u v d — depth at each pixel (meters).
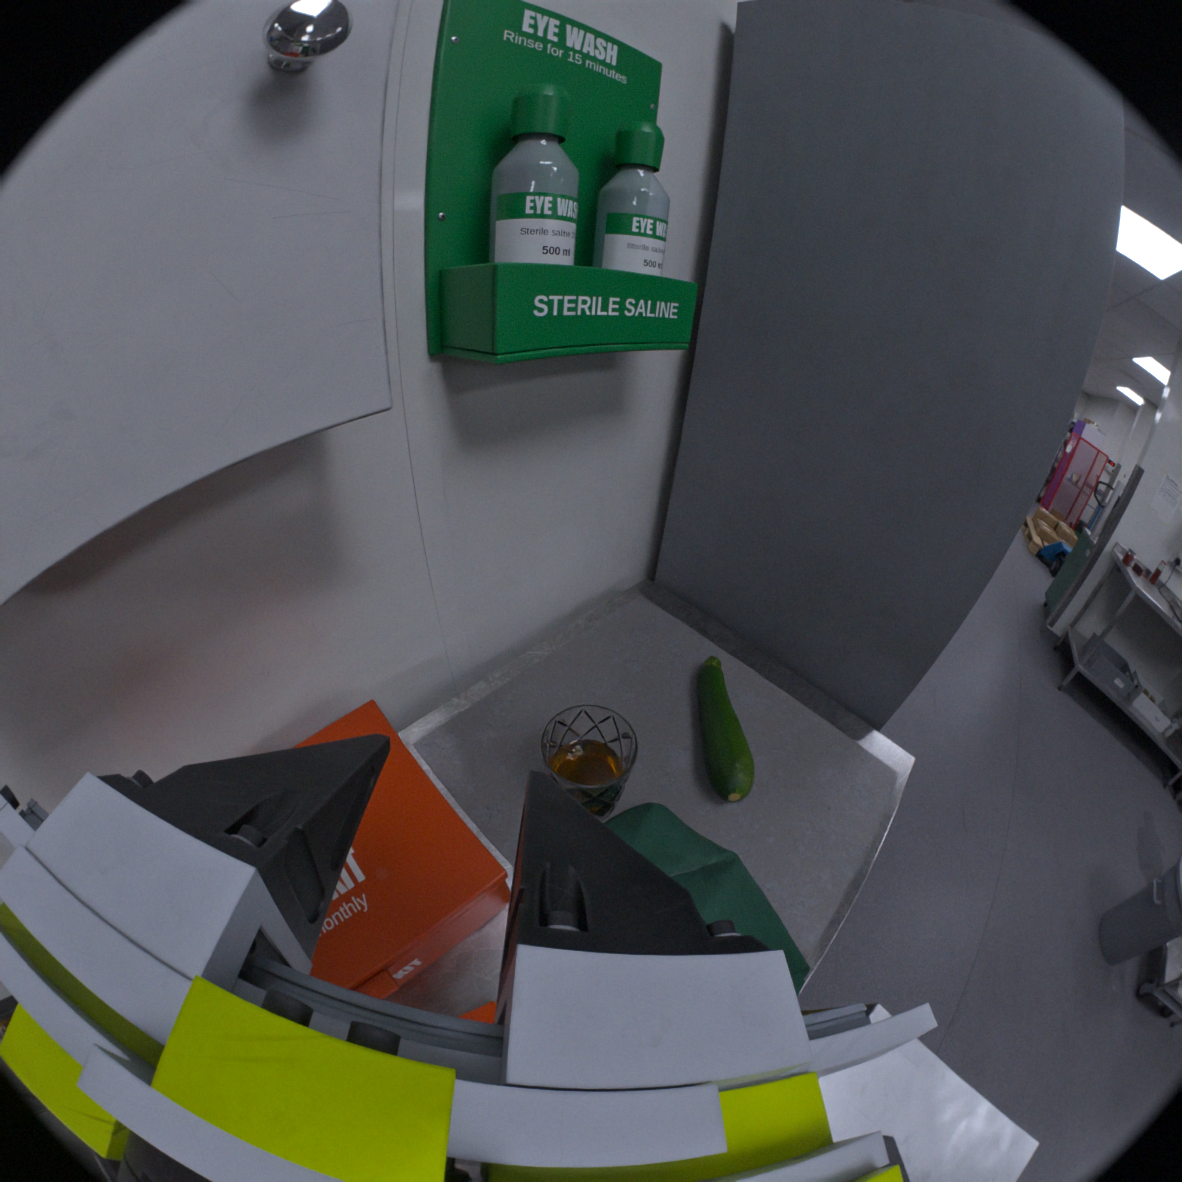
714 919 0.332
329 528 0.332
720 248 0.400
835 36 0.124
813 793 0.448
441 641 0.511
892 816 0.425
